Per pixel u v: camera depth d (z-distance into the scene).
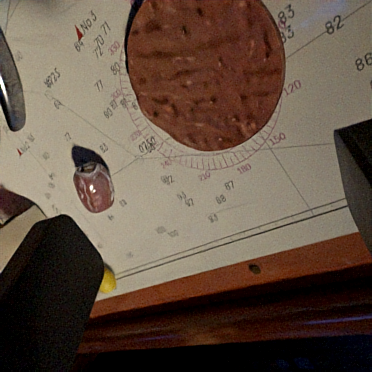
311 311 0.216
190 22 0.166
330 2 0.147
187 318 0.294
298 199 0.202
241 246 0.240
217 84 0.176
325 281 0.224
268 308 0.241
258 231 0.227
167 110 0.197
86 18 0.203
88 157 0.263
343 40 0.152
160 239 0.275
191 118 0.193
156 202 0.255
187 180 0.231
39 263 0.070
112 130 0.238
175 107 0.194
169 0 0.166
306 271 0.226
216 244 0.250
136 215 0.273
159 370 2.174
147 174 0.245
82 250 0.084
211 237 0.249
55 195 0.307
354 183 0.058
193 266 0.274
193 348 1.924
